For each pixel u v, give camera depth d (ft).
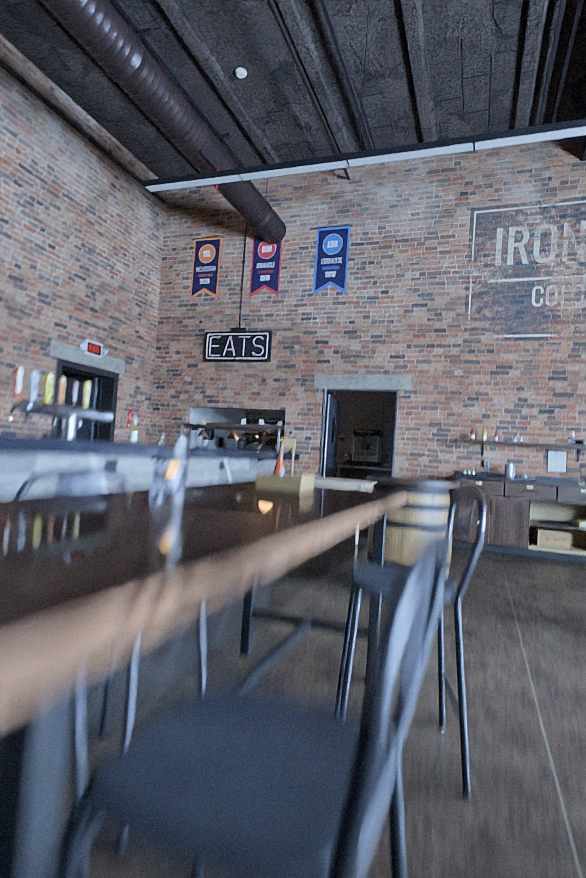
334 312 25.744
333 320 25.739
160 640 9.233
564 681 8.643
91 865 4.317
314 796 2.194
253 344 26.947
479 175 23.793
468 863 4.596
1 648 1.294
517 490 20.737
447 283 24.001
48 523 3.186
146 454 11.330
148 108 16.894
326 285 25.849
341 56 18.786
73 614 1.564
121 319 26.320
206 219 28.471
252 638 8.895
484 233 23.575
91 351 24.200
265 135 24.194
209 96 21.822
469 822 5.108
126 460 11.915
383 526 8.118
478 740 6.609
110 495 5.059
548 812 5.347
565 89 20.216
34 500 4.290
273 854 1.858
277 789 2.234
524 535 20.567
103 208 24.753
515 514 20.707
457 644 5.674
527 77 19.467
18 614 1.537
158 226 28.883
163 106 16.928
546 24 17.382
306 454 25.834
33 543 2.564
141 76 15.746
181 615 2.068
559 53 18.528
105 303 25.168
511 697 7.899
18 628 1.426
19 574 1.978
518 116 21.601
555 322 22.410
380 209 25.247
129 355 27.045
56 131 21.950
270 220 25.040
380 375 24.784
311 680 7.997
